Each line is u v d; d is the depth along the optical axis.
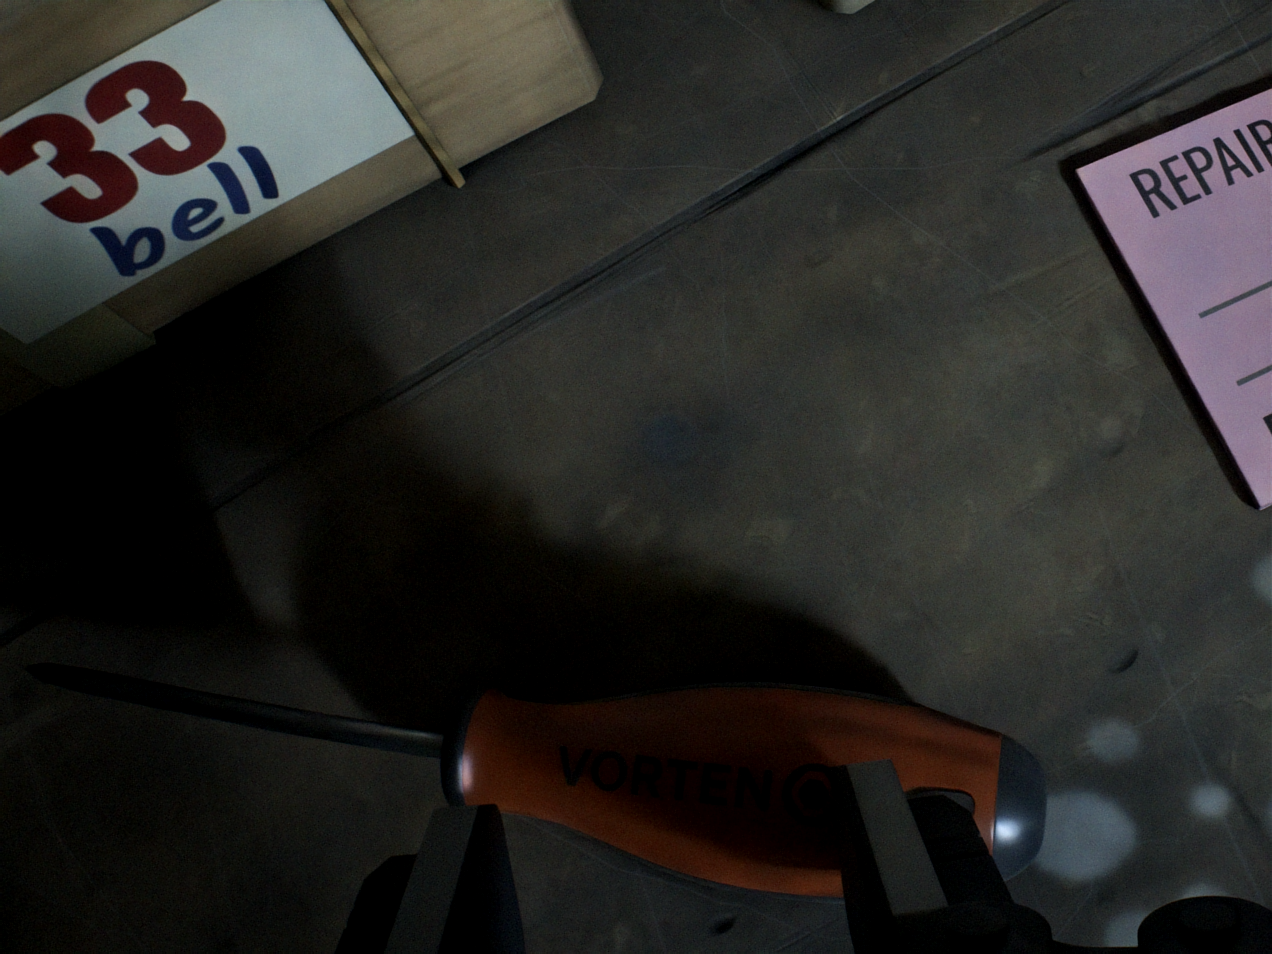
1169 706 0.190
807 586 0.196
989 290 0.215
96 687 0.172
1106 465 0.204
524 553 0.196
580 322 0.211
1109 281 0.216
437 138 0.208
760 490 0.201
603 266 0.215
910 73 0.230
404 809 0.181
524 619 0.192
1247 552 0.199
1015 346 0.211
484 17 0.192
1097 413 0.207
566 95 0.218
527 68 0.207
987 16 0.234
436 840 0.132
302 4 0.169
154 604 0.191
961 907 0.116
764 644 0.192
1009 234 0.218
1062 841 0.182
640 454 0.203
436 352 0.208
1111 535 0.200
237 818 0.179
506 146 0.223
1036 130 0.226
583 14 0.233
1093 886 0.180
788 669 0.191
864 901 0.125
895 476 0.203
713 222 0.218
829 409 0.206
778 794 0.159
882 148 0.224
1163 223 0.217
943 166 0.223
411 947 0.111
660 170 0.222
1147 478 0.203
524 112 0.215
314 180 0.199
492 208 0.218
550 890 0.177
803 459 0.203
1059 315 0.213
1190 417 0.207
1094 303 0.214
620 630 0.192
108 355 0.202
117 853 0.175
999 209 0.220
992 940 0.108
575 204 0.219
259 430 0.202
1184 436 0.206
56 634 0.188
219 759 0.182
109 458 0.199
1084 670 0.192
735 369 0.208
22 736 0.181
